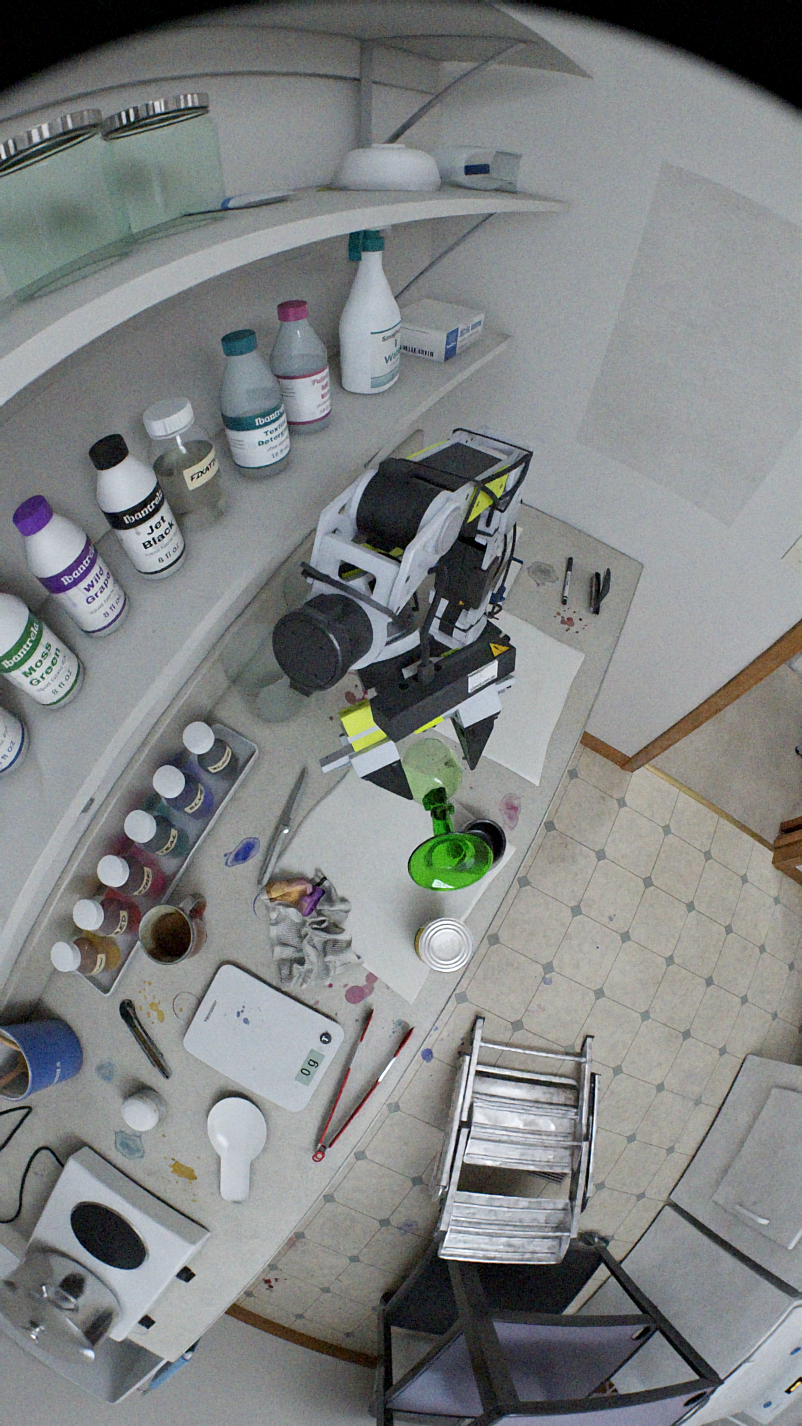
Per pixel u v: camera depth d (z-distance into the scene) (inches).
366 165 7.74
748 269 11.20
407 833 30.78
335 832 30.72
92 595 13.65
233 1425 15.58
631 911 63.73
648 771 70.27
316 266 15.82
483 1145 46.64
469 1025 59.11
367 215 6.70
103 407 13.18
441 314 20.88
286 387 16.50
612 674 54.69
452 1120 47.76
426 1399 20.15
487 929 29.02
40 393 9.93
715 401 21.53
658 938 62.43
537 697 33.82
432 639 16.66
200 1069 25.87
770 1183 32.42
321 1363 34.35
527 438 33.79
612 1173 51.06
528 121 7.70
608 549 38.77
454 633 28.59
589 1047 56.33
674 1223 42.61
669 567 37.07
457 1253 36.19
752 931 62.24
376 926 28.99
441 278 23.00
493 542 21.11
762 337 14.97
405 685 14.18
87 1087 24.82
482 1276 40.32
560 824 67.61
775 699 75.32
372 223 7.06
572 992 60.34
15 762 13.72
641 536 36.16
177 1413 14.47
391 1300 39.75
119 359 12.14
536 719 33.29
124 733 14.85
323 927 28.29
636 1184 50.04
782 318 12.74
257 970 28.02
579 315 21.43
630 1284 31.46
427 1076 56.90
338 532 13.76
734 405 20.81
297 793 31.18
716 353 18.27
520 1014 59.52
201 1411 16.45
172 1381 20.31
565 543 38.72
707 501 29.06
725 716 73.71
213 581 16.35
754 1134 41.50
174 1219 20.92
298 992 27.68
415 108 7.70
